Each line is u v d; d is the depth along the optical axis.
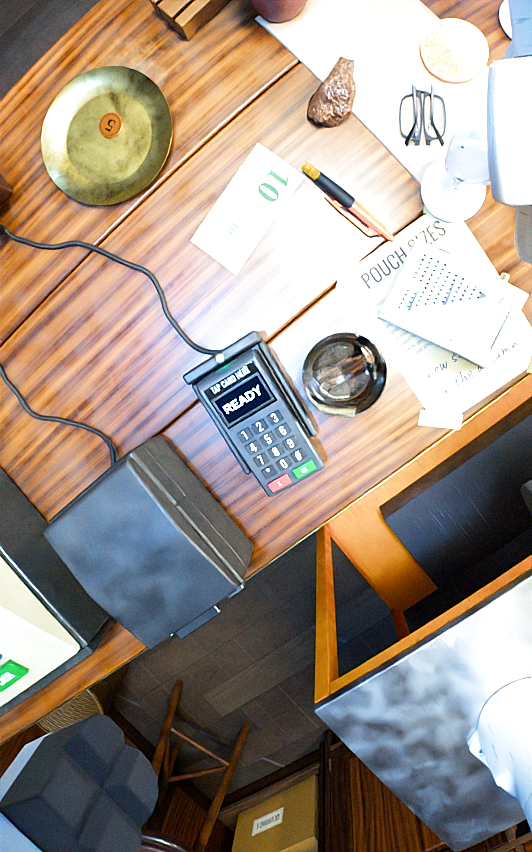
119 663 0.659
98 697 1.403
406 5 0.452
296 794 1.624
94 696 1.383
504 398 1.202
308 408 0.556
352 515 1.309
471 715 0.607
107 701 1.450
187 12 0.450
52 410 0.589
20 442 0.603
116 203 0.529
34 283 0.558
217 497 0.591
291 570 1.601
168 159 0.513
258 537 0.596
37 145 0.523
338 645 1.642
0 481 0.591
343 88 0.455
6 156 0.529
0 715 0.597
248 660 1.691
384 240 0.510
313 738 1.738
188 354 0.557
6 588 0.502
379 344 0.533
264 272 0.529
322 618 0.839
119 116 0.502
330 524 1.321
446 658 0.593
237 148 0.504
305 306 0.533
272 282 0.531
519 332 0.514
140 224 0.531
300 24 0.468
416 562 1.318
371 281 0.519
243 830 1.635
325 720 0.631
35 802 0.051
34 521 0.598
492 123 0.191
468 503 1.166
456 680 0.598
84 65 0.498
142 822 0.062
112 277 0.547
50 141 0.512
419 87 0.467
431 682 0.602
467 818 0.648
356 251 0.515
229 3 0.469
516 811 0.638
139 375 0.568
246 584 1.628
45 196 0.535
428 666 0.598
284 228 0.517
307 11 0.464
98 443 0.592
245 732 1.710
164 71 0.492
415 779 0.639
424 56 0.457
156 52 0.488
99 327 0.561
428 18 0.452
